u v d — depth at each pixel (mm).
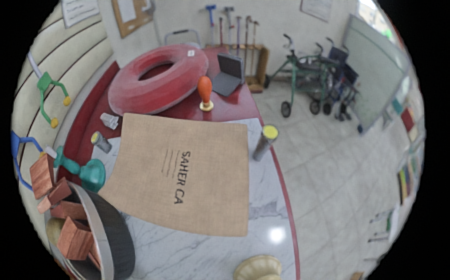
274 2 811
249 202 197
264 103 1517
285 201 193
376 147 1076
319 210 823
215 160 235
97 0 140
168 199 196
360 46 736
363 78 928
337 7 579
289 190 968
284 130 1302
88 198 113
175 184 211
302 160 1110
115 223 130
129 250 117
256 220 179
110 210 144
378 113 786
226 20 1025
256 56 1442
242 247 154
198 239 163
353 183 886
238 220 177
